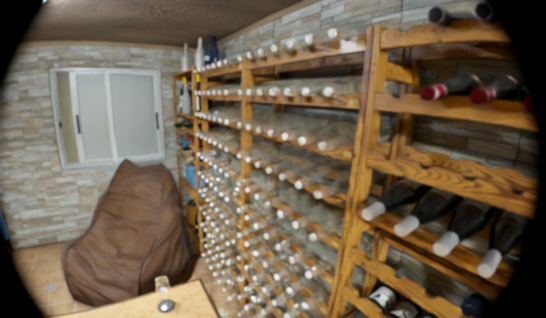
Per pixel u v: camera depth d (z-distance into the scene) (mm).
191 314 1121
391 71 621
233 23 1569
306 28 1141
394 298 820
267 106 1530
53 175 2029
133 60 2166
